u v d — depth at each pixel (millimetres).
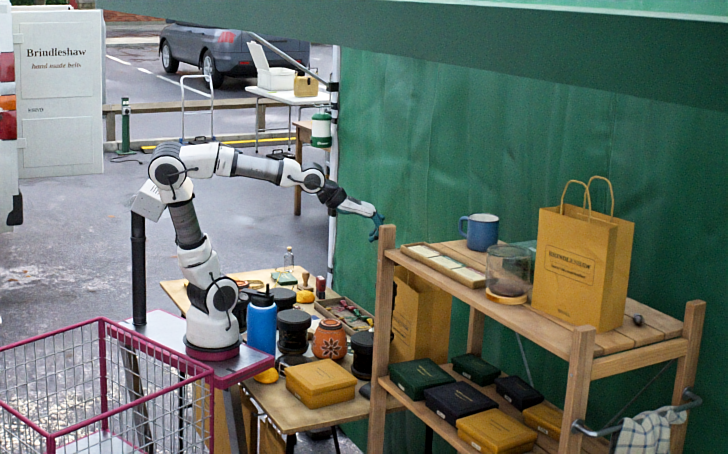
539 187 2294
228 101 10246
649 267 1910
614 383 2020
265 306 2533
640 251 1943
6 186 5549
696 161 1774
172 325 2631
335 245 3514
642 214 1935
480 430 1861
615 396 2013
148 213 2512
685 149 1794
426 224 2840
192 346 2392
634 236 1963
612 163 2028
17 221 5621
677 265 1845
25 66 5752
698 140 1765
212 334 2368
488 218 2208
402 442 3043
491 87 2481
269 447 2482
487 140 2508
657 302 1892
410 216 2954
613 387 2023
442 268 1989
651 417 1529
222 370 2321
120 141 9722
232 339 2396
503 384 2100
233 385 2307
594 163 2080
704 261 1771
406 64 2937
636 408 1957
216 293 2359
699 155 1766
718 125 1719
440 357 2386
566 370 2216
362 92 3234
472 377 2195
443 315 2367
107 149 9621
